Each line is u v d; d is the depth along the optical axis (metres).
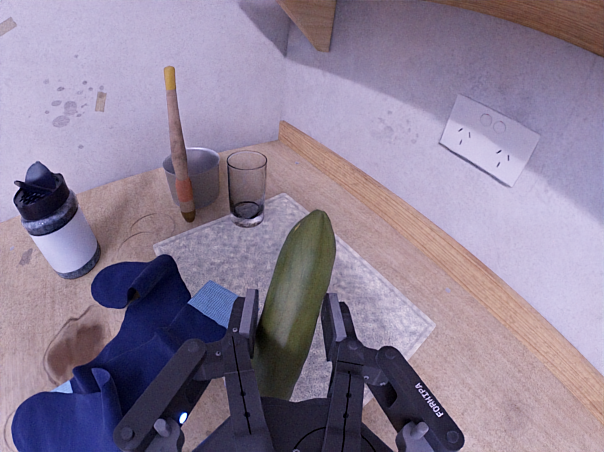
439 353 0.269
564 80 0.171
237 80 0.501
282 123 0.598
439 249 0.366
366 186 0.453
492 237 0.304
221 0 0.374
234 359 0.107
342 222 0.429
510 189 0.266
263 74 0.525
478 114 0.263
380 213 0.446
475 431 0.197
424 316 0.303
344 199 0.477
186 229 0.379
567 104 0.178
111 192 0.425
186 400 0.096
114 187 0.436
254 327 0.136
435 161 0.345
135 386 0.206
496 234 0.298
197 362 0.102
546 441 0.173
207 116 0.514
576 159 0.188
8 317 0.219
